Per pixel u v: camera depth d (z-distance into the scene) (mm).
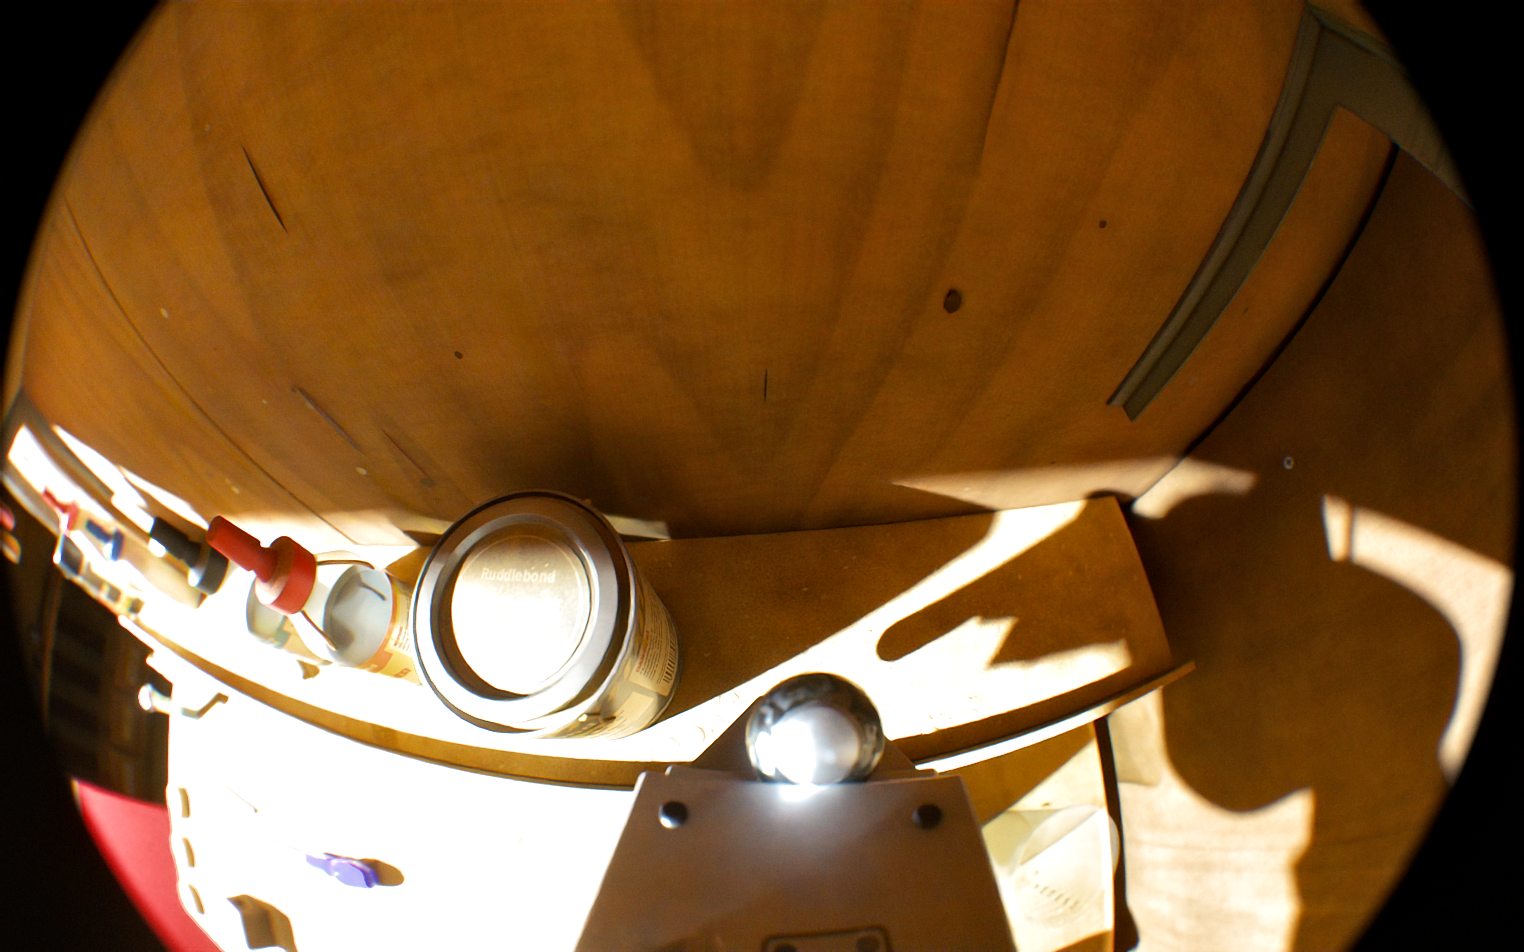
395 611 150
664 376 139
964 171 86
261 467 145
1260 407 146
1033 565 231
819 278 113
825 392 152
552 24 51
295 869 135
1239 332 124
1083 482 234
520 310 110
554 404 144
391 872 172
